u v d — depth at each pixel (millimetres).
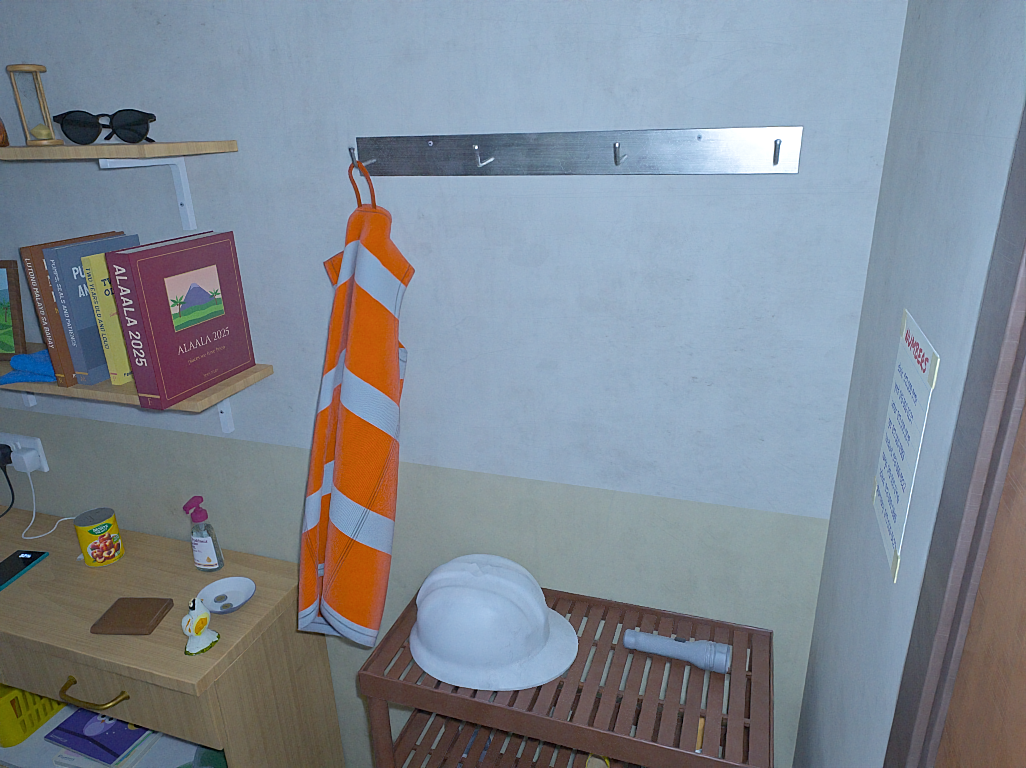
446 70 1031
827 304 973
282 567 1466
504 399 1192
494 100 1024
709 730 997
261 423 1388
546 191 1045
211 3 1114
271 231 1225
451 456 1268
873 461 772
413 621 1234
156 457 1521
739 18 889
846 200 922
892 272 767
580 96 983
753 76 907
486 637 1075
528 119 1017
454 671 1093
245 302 1297
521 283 1109
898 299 721
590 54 960
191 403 1155
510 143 1034
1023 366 376
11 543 1582
